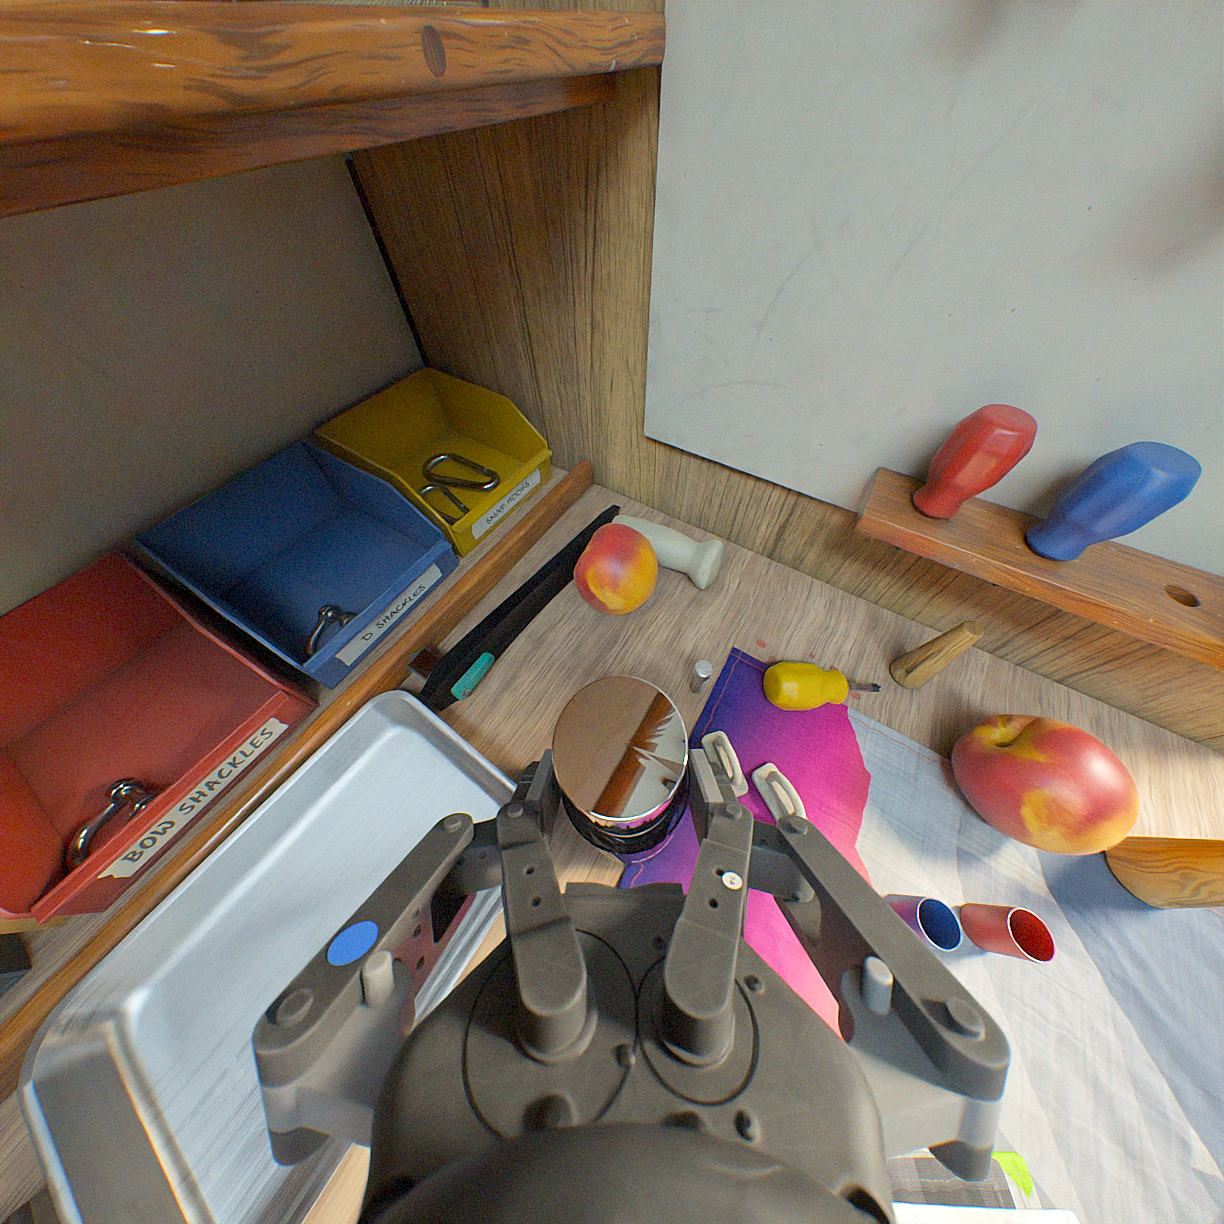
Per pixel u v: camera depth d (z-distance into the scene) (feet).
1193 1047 0.614
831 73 0.521
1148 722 0.905
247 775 0.861
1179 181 0.444
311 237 1.052
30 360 0.775
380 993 0.250
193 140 0.324
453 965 0.623
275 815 0.757
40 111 0.220
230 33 0.262
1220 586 0.638
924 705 0.933
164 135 0.312
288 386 1.144
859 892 0.302
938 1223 0.520
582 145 0.748
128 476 0.950
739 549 1.217
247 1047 0.627
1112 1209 0.531
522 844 0.333
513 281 1.032
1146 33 0.400
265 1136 0.576
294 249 1.034
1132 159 0.450
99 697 0.953
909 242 0.586
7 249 0.710
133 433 0.928
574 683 0.974
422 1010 0.636
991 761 0.708
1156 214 0.465
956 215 0.545
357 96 0.328
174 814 0.761
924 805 0.808
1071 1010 0.639
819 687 0.845
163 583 0.915
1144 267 0.493
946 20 0.453
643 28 0.539
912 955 0.255
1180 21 0.388
